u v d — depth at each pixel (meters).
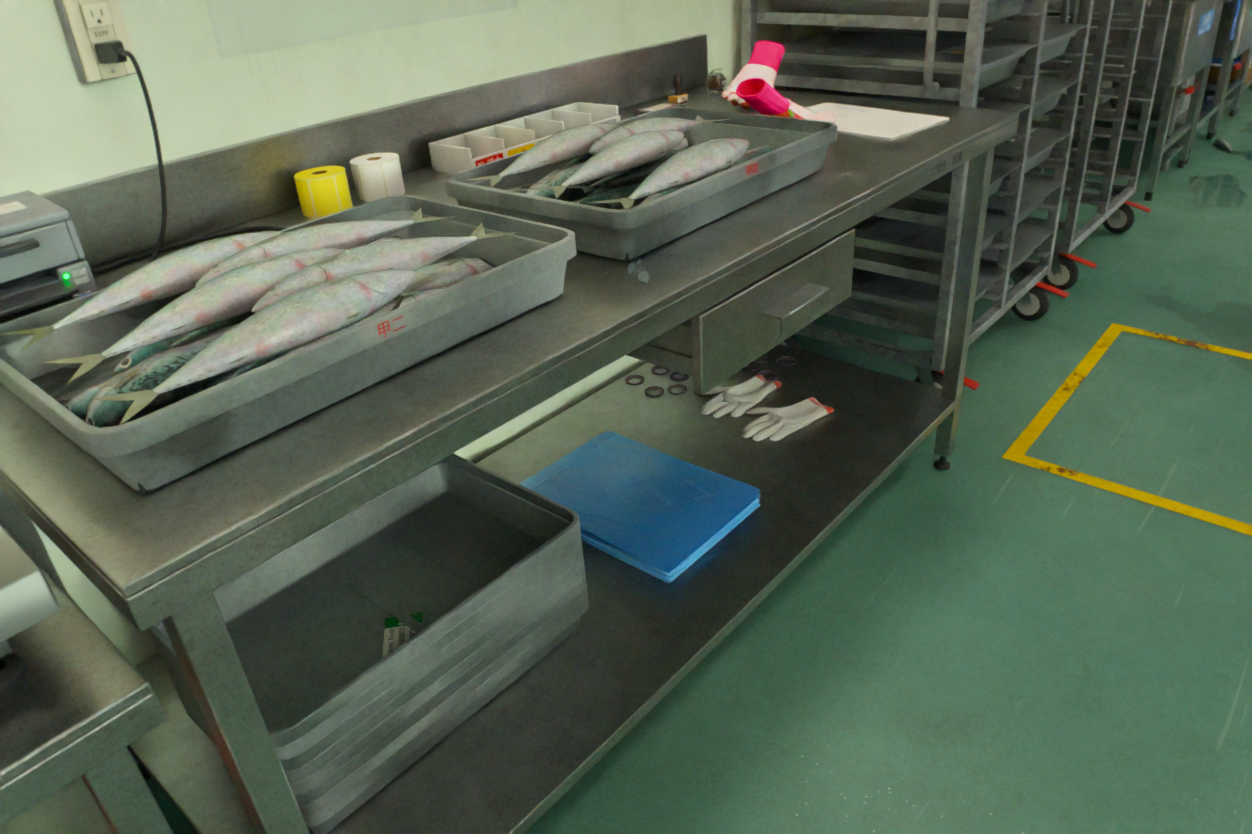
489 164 1.343
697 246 1.184
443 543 1.472
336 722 1.105
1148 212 3.449
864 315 2.411
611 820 1.403
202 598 0.723
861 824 1.367
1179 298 2.986
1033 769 1.429
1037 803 1.374
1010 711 1.536
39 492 0.753
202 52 1.319
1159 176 4.229
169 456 0.735
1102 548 1.893
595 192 1.355
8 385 0.808
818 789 1.428
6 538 0.693
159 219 1.321
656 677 1.396
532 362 0.911
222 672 0.758
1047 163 3.667
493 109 1.745
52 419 0.737
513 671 1.379
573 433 2.061
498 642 1.307
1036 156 2.472
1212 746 1.437
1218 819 1.321
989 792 1.399
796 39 2.522
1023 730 1.498
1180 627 1.676
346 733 1.123
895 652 1.677
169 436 0.713
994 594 1.794
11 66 1.136
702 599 1.546
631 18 1.995
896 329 2.364
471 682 1.285
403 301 0.954
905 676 1.623
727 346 1.172
